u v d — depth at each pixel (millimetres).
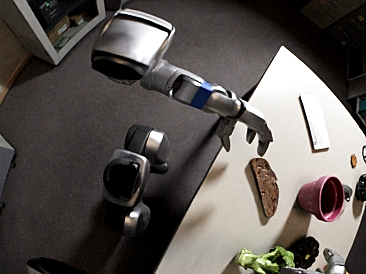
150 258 1177
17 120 776
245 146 563
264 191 569
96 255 1054
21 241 805
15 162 797
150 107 1172
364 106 1553
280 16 1560
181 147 1242
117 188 387
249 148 567
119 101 1101
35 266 96
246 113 370
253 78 1407
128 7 1029
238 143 556
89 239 1043
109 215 483
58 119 944
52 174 947
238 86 1364
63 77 920
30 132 848
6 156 641
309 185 576
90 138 1046
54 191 954
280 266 475
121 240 1119
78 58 946
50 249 919
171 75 294
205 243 528
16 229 791
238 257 512
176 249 503
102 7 775
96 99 1043
